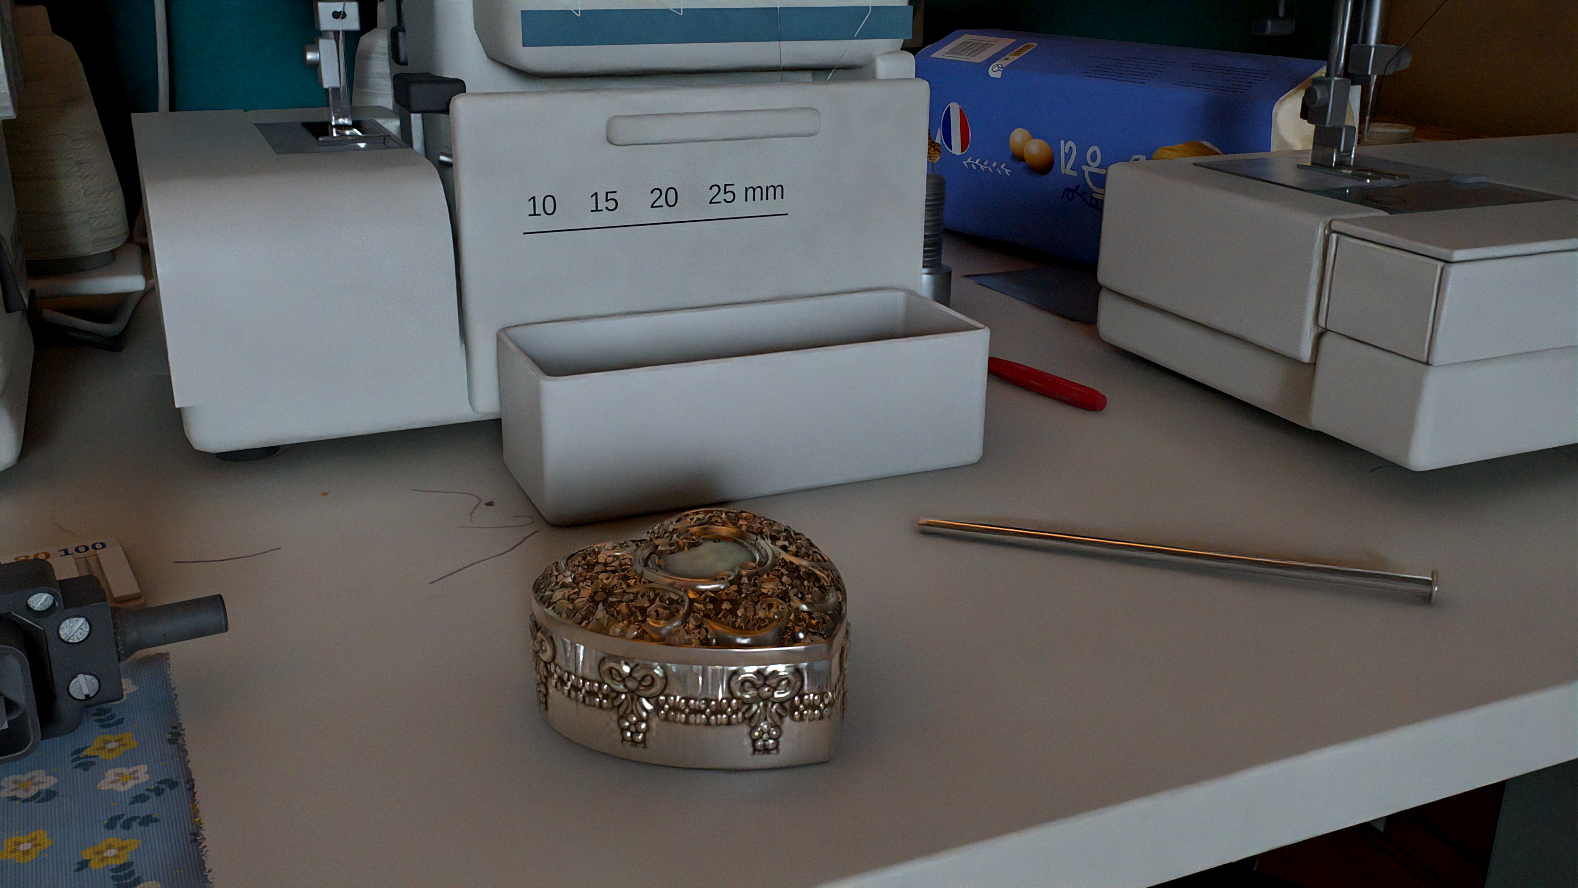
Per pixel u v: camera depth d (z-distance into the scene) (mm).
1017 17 1167
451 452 527
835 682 333
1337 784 351
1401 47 578
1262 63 711
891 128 551
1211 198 557
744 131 518
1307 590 429
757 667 325
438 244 496
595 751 341
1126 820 325
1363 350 498
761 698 327
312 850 304
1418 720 360
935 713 360
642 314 518
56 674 336
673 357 527
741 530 366
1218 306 561
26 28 621
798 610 330
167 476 501
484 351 513
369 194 491
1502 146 673
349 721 352
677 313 523
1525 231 488
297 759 336
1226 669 383
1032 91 791
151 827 308
